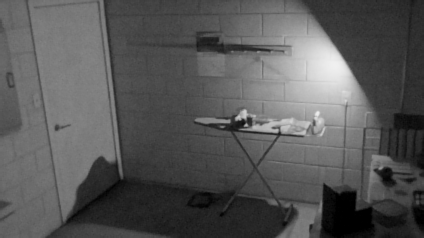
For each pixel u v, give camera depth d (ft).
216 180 15.283
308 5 12.527
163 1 14.034
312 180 14.037
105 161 15.534
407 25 11.799
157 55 14.678
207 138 14.923
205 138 14.950
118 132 16.157
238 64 13.772
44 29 12.329
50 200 13.008
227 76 14.017
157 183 16.165
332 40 12.576
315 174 13.943
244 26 13.352
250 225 13.148
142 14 14.432
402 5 11.694
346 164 13.494
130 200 14.970
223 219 13.540
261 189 14.771
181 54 14.353
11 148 11.492
